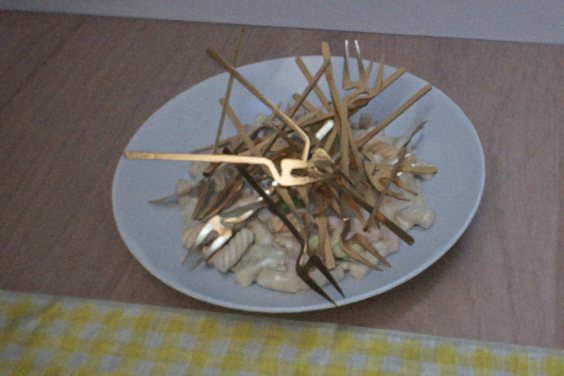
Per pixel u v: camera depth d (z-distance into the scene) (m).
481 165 0.590
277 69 0.686
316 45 0.784
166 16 0.819
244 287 0.552
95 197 0.650
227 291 0.541
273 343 0.547
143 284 0.587
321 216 0.559
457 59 0.762
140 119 0.715
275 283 0.546
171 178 0.625
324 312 0.565
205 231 0.562
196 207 0.592
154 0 0.809
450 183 0.606
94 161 0.679
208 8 0.806
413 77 0.664
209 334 0.554
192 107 0.660
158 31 0.809
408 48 0.776
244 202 0.590
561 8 0.748
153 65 0.770
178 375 0.532
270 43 0.789
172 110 0.651
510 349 0.538
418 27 0.784
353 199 0.550
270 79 0.685
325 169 0.567
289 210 0.589
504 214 0.624
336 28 0.798
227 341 0.549
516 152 0.671
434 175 0.620
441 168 0.621
